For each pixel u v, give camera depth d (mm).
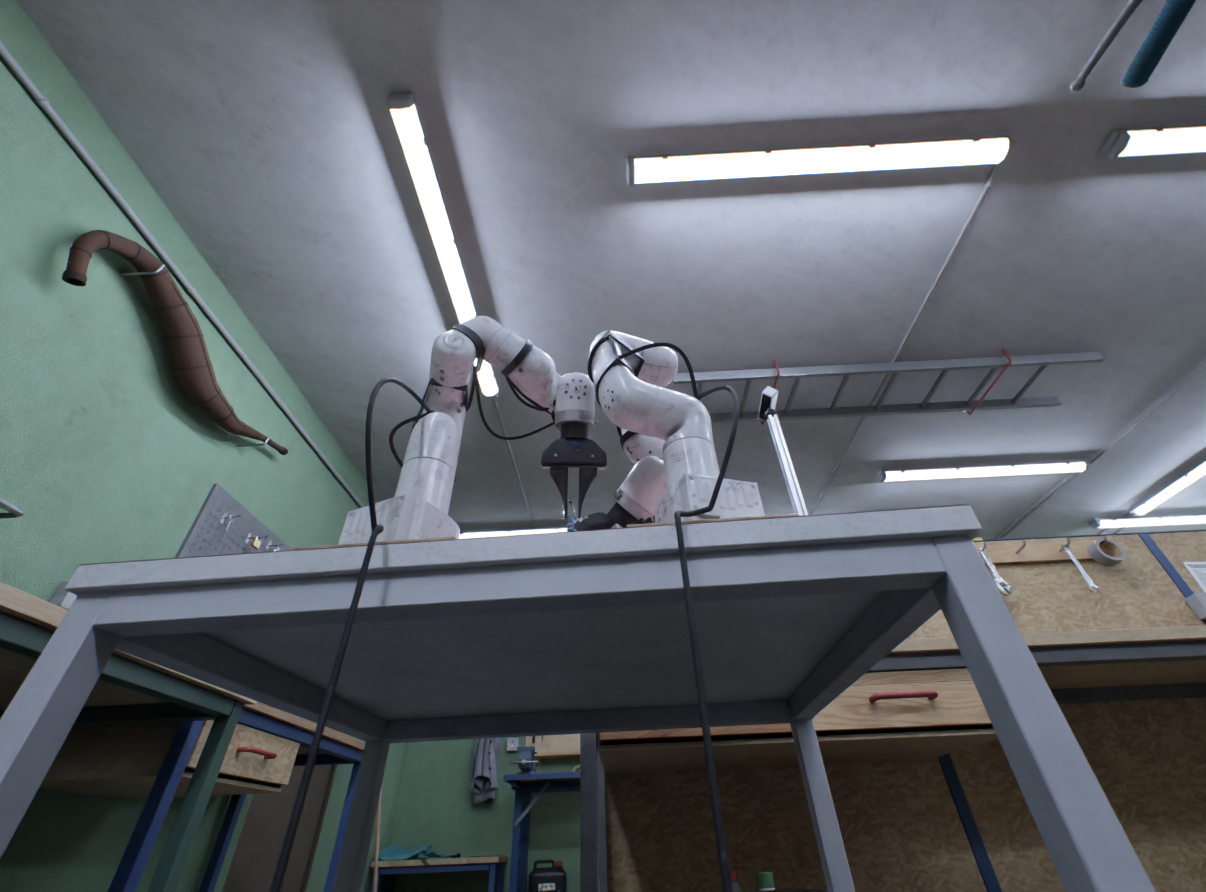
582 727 1178
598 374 842
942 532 558
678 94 1857
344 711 1052
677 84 1832
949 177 2121
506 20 1676
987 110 1930
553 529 4246
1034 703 460
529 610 586
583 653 857
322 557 599
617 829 1643
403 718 1209
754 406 3191
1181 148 1989
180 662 694
